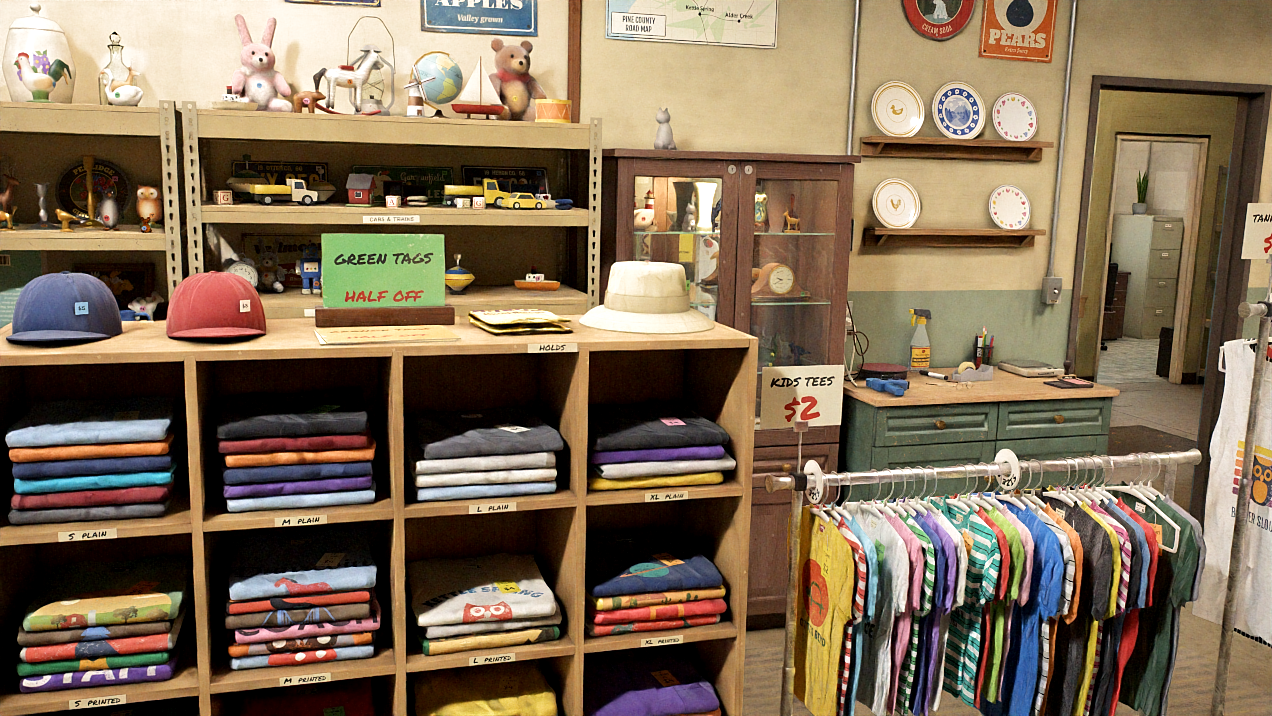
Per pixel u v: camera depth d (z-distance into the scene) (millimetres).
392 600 1988
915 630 2250
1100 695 2414
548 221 3415
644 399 2386
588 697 2170
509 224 3381
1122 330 11694
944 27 4235
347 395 2091
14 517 1762
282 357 1801
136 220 3528
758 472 3890
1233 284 4907
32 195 3430
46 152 3421
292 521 1850
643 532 2378
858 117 4202
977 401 3938
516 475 1974
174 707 2091
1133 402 8434
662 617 2101
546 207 3604
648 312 2102
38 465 1757
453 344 1883
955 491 3995
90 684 1832
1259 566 2612
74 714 2055
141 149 3497
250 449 1843
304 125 3160
